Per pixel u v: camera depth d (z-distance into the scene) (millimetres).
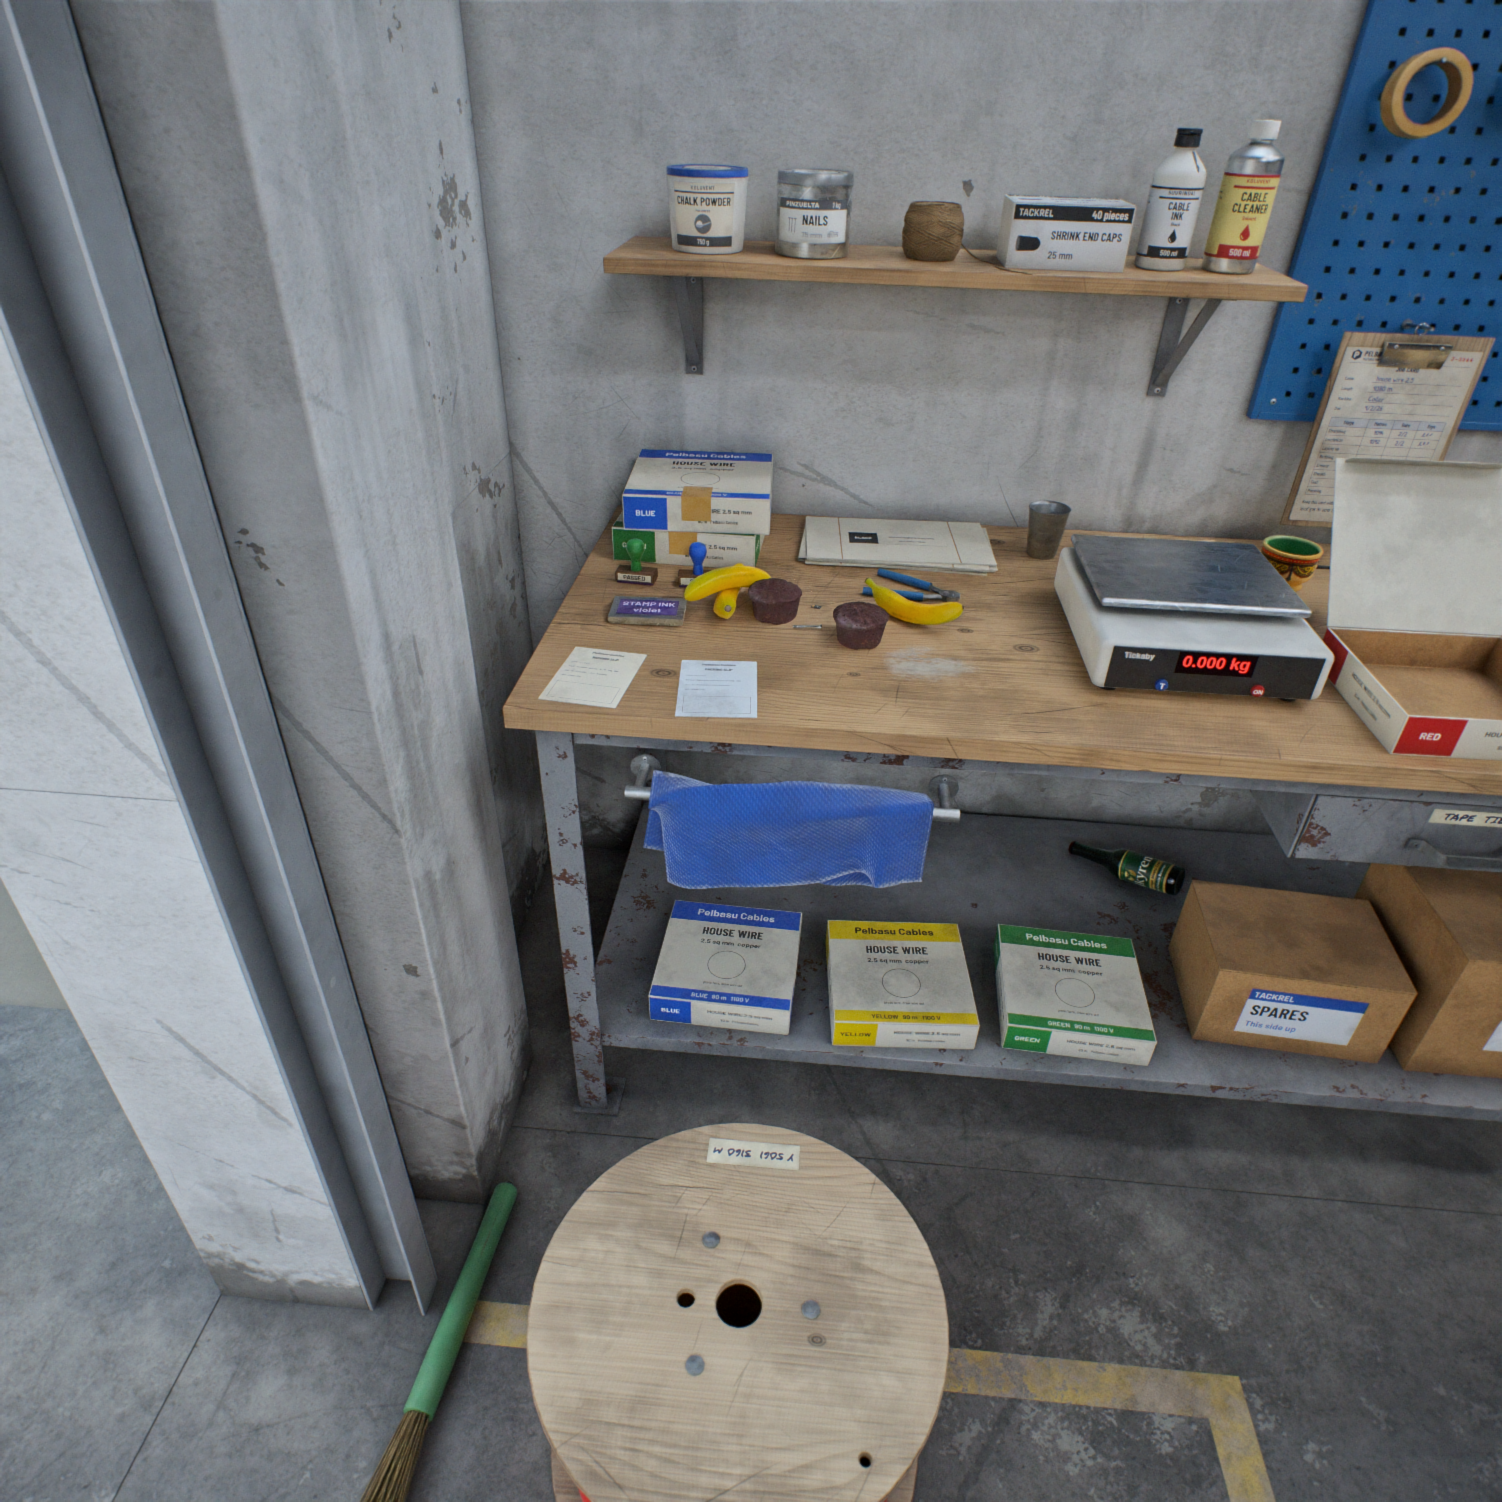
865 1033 1649
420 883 1257
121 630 851
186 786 954
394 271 1068
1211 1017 1665
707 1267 1226
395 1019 1384
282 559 1000
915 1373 1131
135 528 849
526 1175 1675
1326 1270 1575
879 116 1521
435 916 1316
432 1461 1327
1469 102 1435
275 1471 1313
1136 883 1998
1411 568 1404
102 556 822
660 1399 1102
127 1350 1431
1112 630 1320
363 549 1040
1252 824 2192
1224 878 2050
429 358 1467
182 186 817
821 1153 1360
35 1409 1366
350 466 1000
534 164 1595
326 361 939
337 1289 1458
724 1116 1780
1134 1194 1675
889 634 1480
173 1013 1133
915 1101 1817
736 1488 1034
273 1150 1271
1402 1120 1810
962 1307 1512
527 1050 1821
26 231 723
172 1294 1498
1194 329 1538
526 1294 1511
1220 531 1834
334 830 1198
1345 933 1680
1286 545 1668
